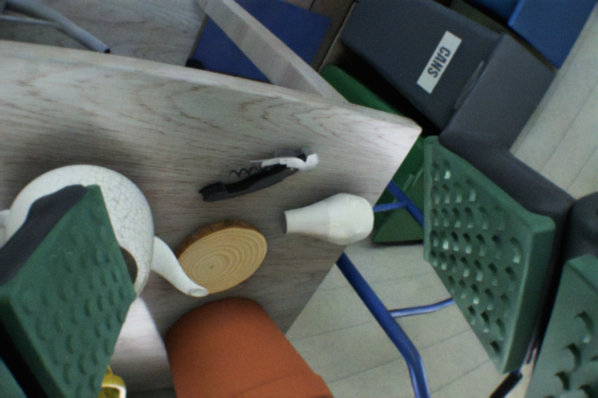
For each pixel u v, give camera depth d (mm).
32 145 282
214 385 438
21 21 551
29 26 713
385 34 1260
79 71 269
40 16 605
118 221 286
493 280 52
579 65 1160
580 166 1168
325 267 605
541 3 909
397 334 637
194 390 446
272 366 459
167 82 312
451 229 66
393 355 951
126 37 852
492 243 51
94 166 300
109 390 438
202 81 328
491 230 52
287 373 458
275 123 392
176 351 494
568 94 1197
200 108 342
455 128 1065
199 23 919
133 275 353
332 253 589
